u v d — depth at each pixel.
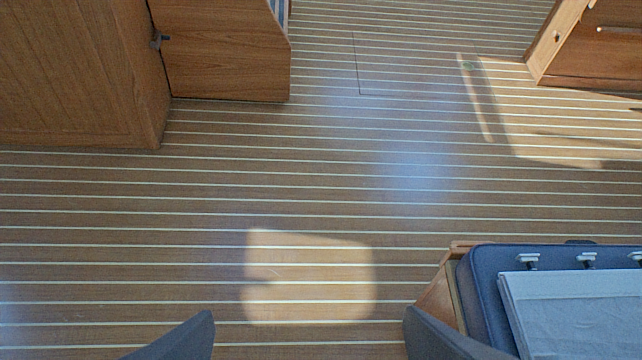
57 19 1.059
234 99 1.639
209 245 1.277
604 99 1.897
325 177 1.475
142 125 1.375
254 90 1.605
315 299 1.211
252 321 1.156
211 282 1.209
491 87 1.866
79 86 1.234
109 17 1.060
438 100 1.778
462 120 1.720
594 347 0.704
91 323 1.110
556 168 1.614
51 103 1.283
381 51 1.940
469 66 1.946
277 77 1.558
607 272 0.790
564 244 0.873
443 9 2.209
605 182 1.597
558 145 1.690
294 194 1.419
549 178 1.580
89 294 1.154
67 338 1.083
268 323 1.157
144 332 1.110
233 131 1.558
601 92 1.926
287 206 1.388
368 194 1.451
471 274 0.821
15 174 1.355
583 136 1.737
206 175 1.429
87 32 1.092
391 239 1.354
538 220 1.459
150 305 1.153
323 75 1.798
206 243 1.280
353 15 2.091
